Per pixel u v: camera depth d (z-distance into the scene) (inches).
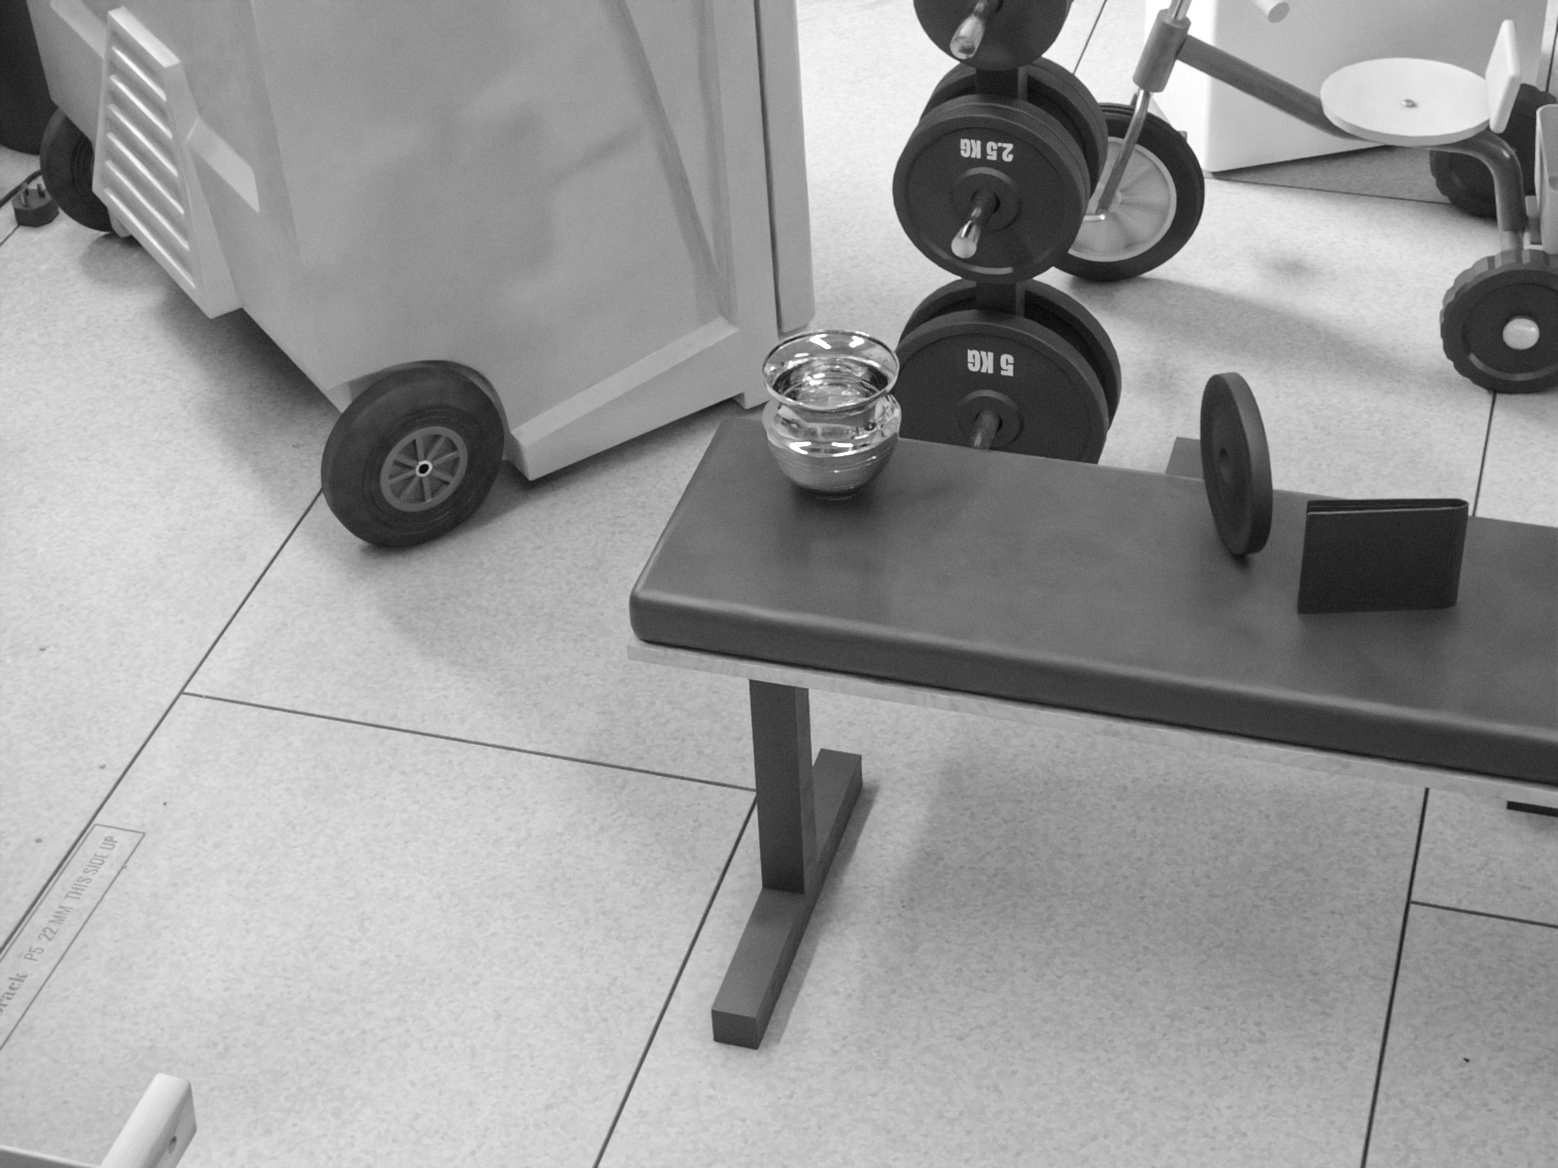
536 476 117.83
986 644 82.95
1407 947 96.53
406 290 110.90
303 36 102.53
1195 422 121.23
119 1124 92.76
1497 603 83.33
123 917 100.33
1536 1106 90.81
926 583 85.23
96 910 100.67
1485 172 131.79
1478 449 118.83
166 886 101.48
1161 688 81.61
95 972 98.26
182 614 113.80
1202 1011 94.63
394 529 114.82
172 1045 95.41
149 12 114.80
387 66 105.15
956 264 104.40
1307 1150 89.79
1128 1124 90.94
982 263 104.21
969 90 103.82
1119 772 104.07
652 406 119.42
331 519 118.41
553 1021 95.53
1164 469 118.67
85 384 127.20
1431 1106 90.99
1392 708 79.99
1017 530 87.10
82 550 117.45
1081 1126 90.96
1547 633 82.16
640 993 96.37
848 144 141.23
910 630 83.57
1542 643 81.82
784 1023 95.01
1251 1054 93.05
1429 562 82.15
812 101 144.85
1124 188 127.06
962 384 108.74
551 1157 90.89
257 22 101.21
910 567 85.88
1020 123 100.06
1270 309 127.88
